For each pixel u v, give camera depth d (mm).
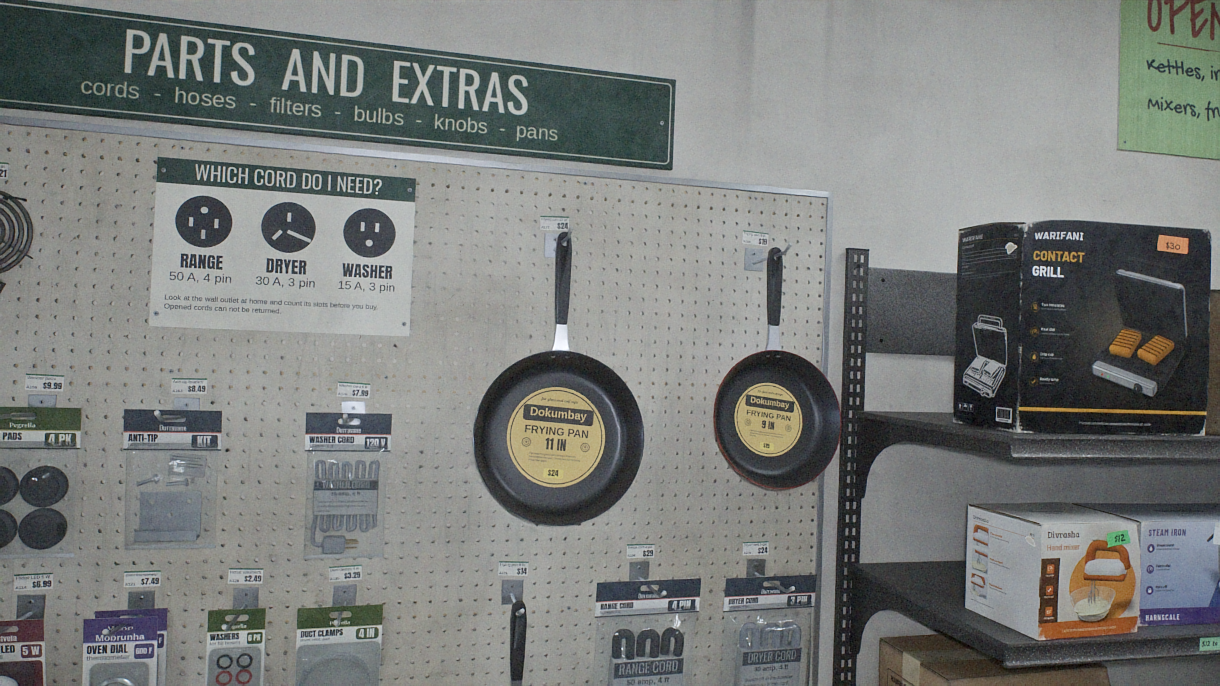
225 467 1276
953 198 1630
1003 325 1228
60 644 1218
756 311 1496
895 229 1597
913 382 1602
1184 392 1244
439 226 1360
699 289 1470
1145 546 1236
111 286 1242
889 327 1575
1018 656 1136
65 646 1220
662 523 1447
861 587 1505
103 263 1239
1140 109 1738
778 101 1541
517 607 1283
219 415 1211
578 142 1432
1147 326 1234
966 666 1405
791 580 1431
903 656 1454
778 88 1541
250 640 1223
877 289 1570
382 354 1336
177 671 1256
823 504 1518
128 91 1262
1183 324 1246
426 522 1349
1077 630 1168
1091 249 1216
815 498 1519
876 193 1588
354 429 1258
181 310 1262
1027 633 1165
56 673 1216
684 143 1494
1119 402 1220
